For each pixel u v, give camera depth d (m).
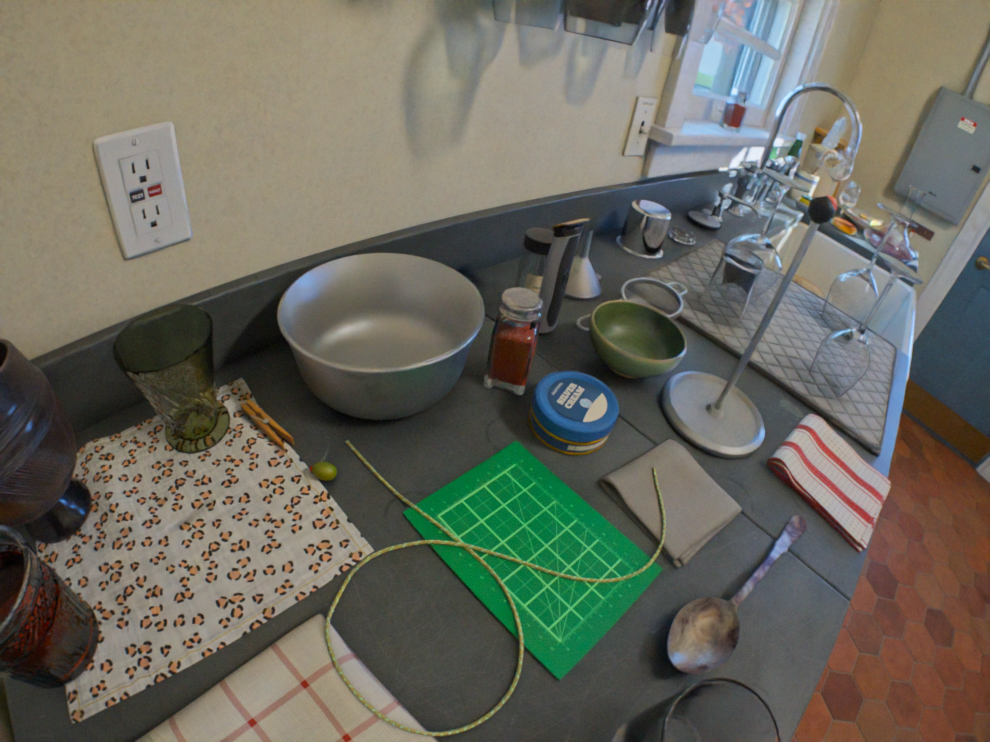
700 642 0.316
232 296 0.431
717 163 1.062
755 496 0.436
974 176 1.413
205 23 0.279
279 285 0.465
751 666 0.303
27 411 0.226
